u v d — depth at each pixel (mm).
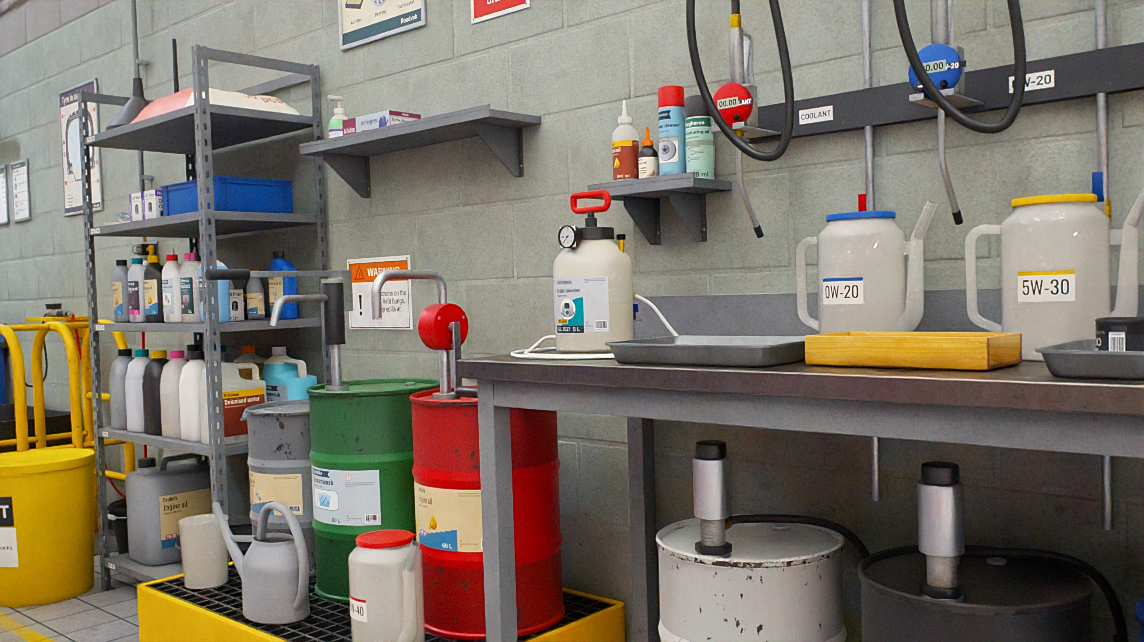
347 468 2678
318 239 3442
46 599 3630
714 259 2410
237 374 3284
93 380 3752
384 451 2680
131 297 3642
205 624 2639
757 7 2298
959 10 1991
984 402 1394
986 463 1998
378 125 3024
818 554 1873
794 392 1594
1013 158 1935
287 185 3420
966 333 1644
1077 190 1861
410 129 2844
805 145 2233
